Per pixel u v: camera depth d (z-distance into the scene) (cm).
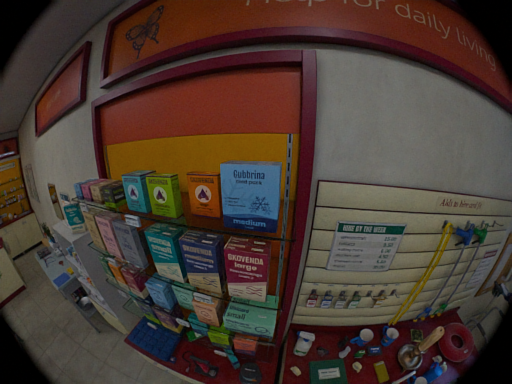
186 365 74.9
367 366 53.7
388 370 46.1
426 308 58.7
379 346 62.5
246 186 37.0
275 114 52.6
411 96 40.4
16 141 152.3
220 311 61.3
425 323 64.4
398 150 48.0
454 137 38.6
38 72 59.5
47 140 100.1
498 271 37.4
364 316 73.0
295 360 67.3
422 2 19.9
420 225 51.2
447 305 52.8
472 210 41.0
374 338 70.0
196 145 62.3
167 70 51.1
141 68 54.7
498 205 33.4
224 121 57.0
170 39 50.0
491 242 38.6
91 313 112.6
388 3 27.1
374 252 59.1
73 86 68.6
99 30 53.6
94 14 42.8
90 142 80.0
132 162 72.6
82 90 66.1
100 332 113.6
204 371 71.6
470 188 40.9
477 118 30.9
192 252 47.6
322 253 64.9
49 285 138.4
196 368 73.2
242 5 40.8
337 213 58.4
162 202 44.2
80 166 90.1
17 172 168.7
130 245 55.8
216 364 78.8
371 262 60.8
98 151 72.8
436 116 39.2
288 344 77.8
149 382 80.9
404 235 54.2
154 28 48.8
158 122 62.8
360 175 54.3
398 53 34.9
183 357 80.3
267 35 41.8
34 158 128.0
